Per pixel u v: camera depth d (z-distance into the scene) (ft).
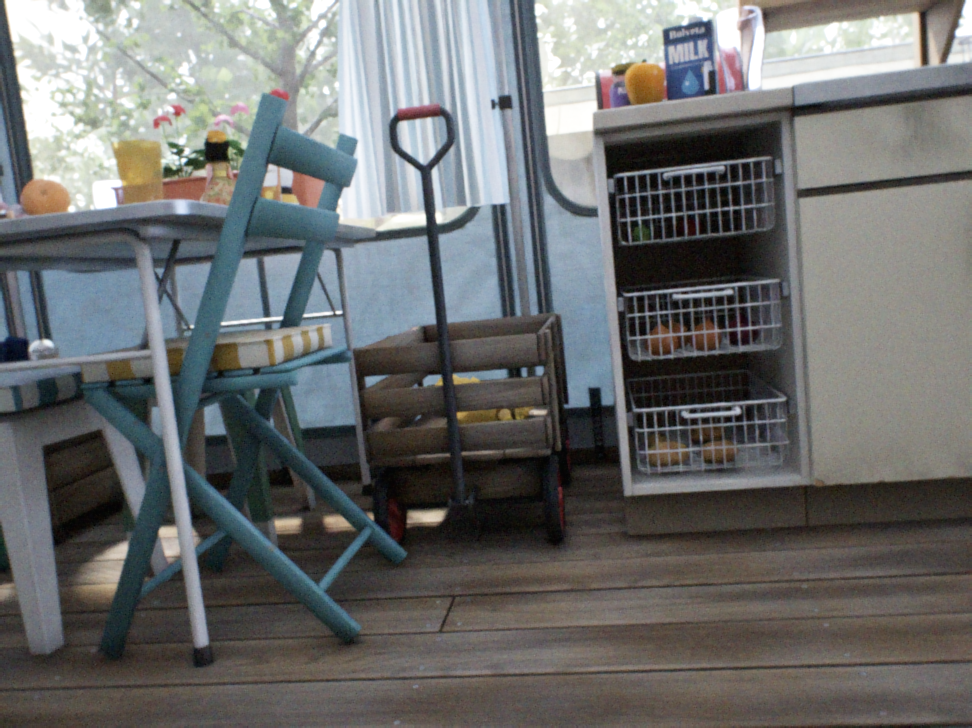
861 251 4.926
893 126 4.814
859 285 4.953
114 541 6.699
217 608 5.023
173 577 5.672
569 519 6.066
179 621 4.878
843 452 5.091
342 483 7.882
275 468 8.076
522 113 7.283
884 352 4.983
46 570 4.667
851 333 4.994
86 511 7.076
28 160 7.966
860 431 5.062
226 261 4.057
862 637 3.839
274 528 6.134
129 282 8.023
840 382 5.040
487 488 5.605
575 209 7.346
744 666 3.690
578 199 23.040
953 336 4.919
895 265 4.911
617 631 4.158
